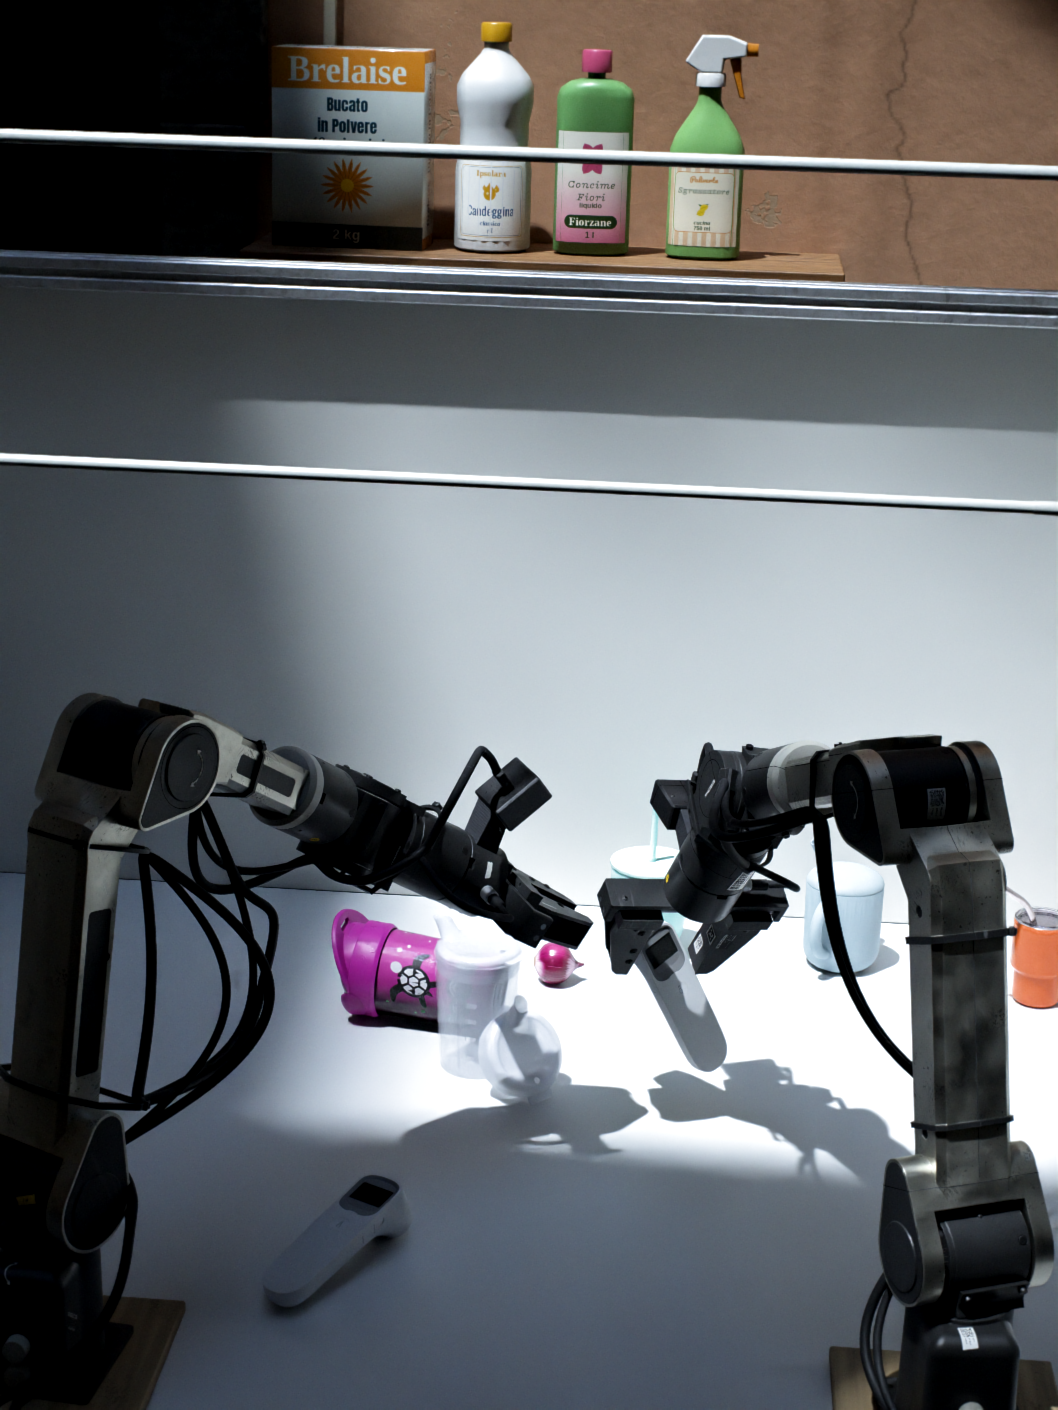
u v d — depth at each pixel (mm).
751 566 2266
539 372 2228
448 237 3124
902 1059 1597
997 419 2205
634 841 2358
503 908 1768
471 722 2335
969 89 3010
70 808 1503
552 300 2177
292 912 2344
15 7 6431
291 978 2195
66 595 2331
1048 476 2217
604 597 2287
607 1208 1809
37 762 2385
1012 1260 1488
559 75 3051
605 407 2232
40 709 2368
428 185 3003
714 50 2916
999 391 2198
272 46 2938
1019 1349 1481
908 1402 1525
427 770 2354
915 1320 1509
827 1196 1836
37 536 2316
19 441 2289
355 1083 1996
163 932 2288
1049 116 3010
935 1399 1483
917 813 1500
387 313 2223
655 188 3081
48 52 6458
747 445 2232
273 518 2291
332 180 2976
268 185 3126
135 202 3223
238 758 1597
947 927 1466
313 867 2394
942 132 3028
